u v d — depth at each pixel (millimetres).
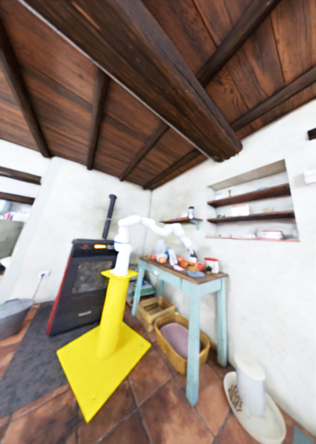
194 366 597
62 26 460
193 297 688
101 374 651
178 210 1571
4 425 470
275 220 914
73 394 572
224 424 514
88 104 885
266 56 599
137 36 470
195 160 1418
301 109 786
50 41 602
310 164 693
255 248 810
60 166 1537
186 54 612
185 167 1569
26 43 615
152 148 1276
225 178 1121
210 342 895
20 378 615
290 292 640
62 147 1362
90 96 833
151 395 590
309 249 623
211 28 531
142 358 765
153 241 1896
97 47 505
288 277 659
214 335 885
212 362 772
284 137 824
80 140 1239
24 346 783
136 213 2113
